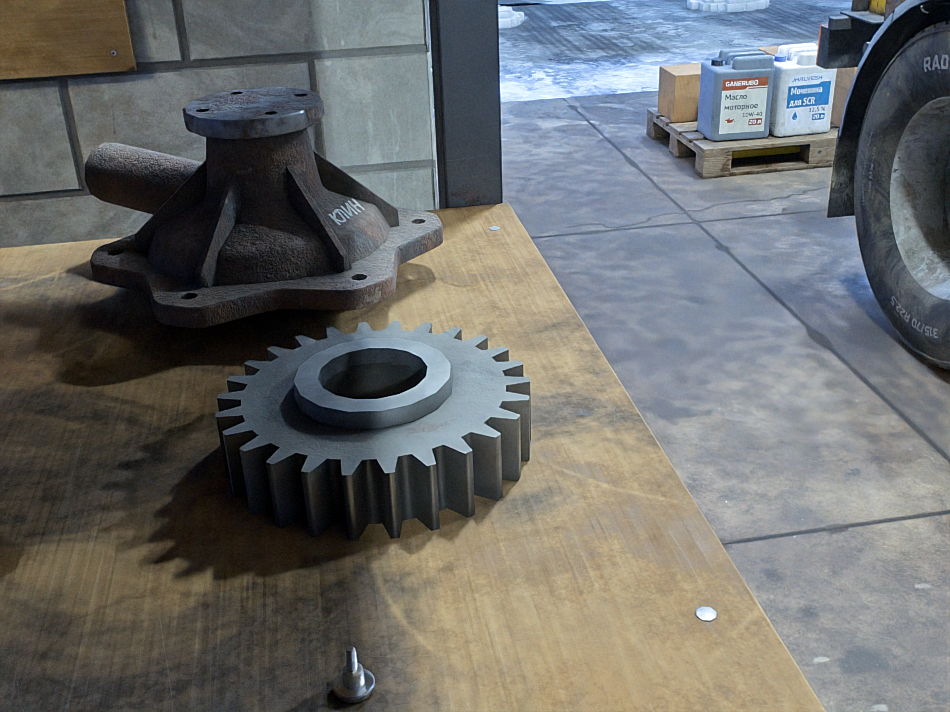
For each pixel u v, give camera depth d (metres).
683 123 5.245
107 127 1.730
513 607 0.436
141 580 0.460
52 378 0.633
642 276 3.898
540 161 5.239
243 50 1.713
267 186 0.677
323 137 1.801
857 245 4.099
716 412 3.001
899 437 2.851
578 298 3.740
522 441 0.529
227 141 0.670
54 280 0.772
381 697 0.394
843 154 3.600
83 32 1.644
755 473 2.720
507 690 0.395
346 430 0.498
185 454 0.551
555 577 0.452
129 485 0.527
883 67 3.402
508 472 0.517
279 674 0.406
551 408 0.581
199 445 0.559
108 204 1.788
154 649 0.421
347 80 1.764
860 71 3.352
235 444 0.502
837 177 3.635
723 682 0.395
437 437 0.490
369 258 0.688
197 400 0.603
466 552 0.470
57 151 1.733
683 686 0.393
